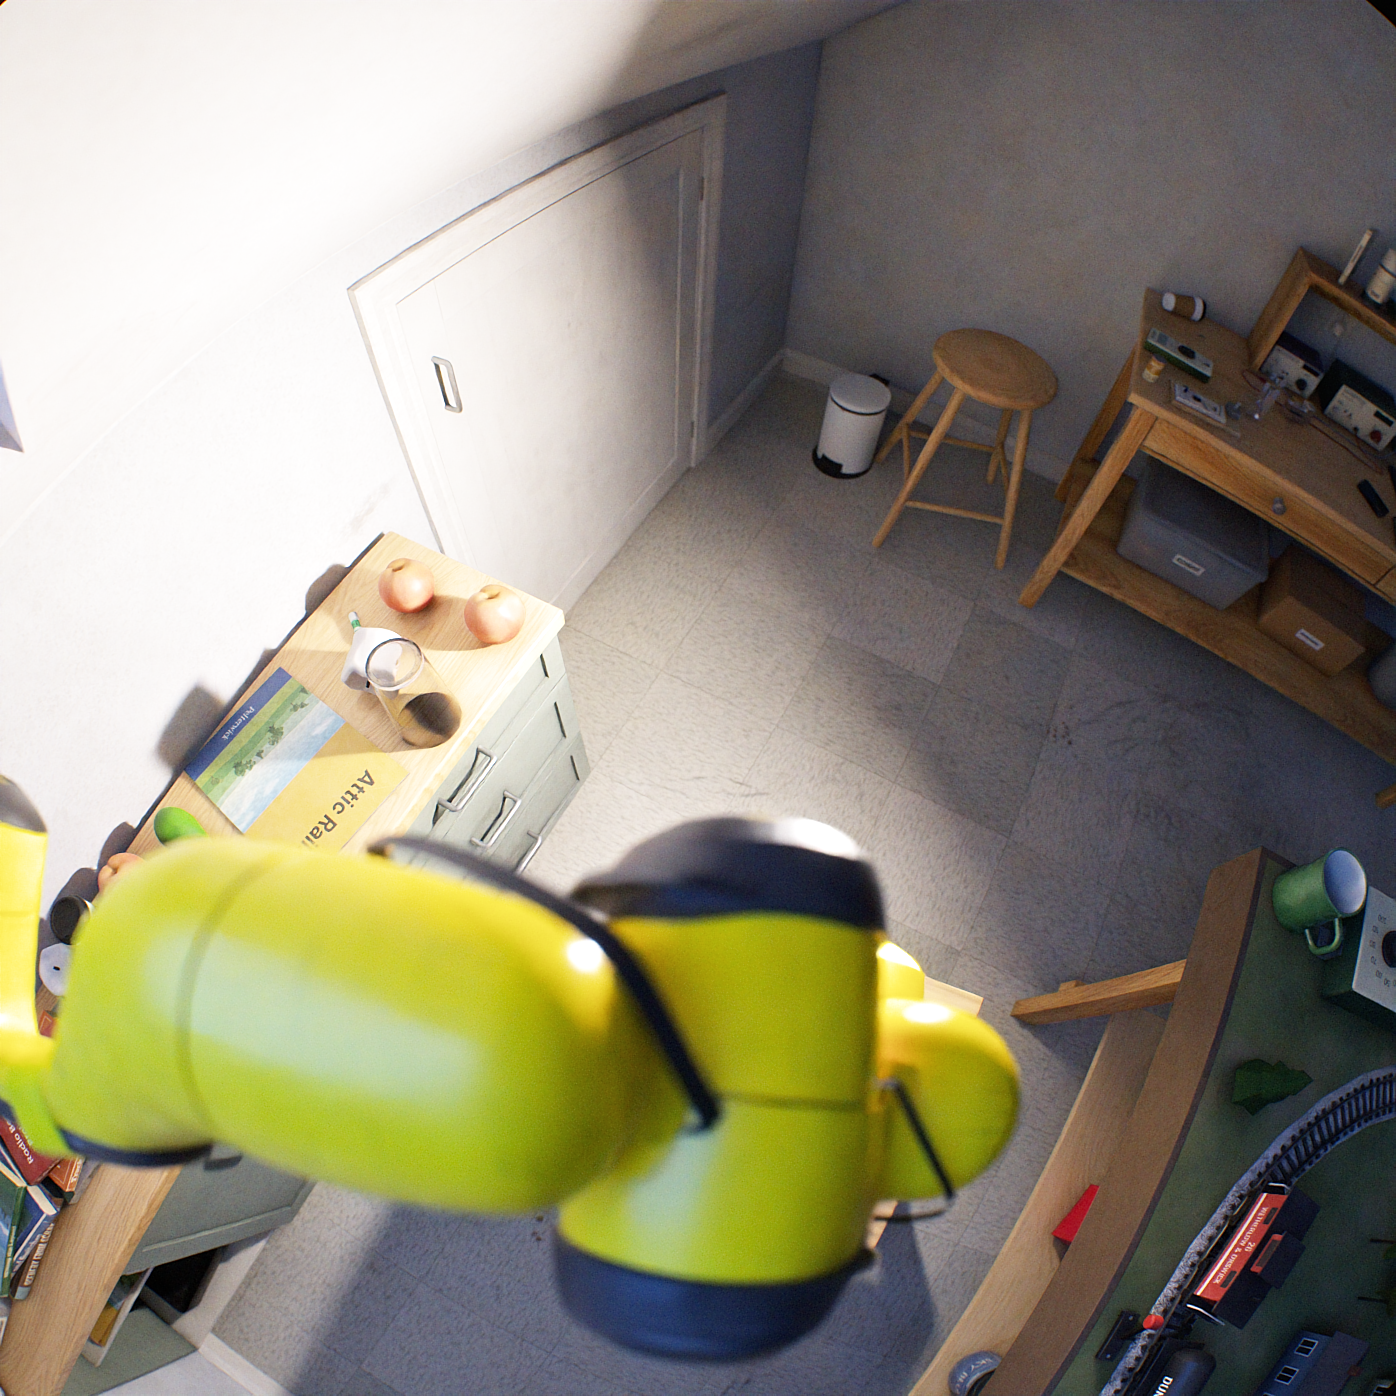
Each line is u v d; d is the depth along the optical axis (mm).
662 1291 177
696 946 225
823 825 1668
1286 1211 447
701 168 1302
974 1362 860
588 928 189
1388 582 1198
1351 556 1224
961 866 1625
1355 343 1245
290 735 923
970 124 1391
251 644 948
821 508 2105
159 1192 638
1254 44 805
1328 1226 492
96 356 391
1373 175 873
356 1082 151
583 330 1314
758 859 245
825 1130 206
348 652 928
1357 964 589
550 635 1029
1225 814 1682
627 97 929
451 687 966
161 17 125
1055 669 1874
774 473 2166
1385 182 863
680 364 1746
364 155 451
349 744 920
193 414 678
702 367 1843
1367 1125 544
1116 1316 483
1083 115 1217
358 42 251
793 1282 184
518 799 1216
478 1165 148
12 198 153
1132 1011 1199
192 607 816
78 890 788
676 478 2120
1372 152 828
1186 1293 465
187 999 161
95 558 646
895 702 1817
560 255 1119
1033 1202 1038
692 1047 210
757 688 1827
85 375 403
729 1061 210
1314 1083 582
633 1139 187
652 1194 194
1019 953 1528
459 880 1218
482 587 965
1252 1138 562
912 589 1979
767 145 1466
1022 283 1716
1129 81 1076
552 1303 1162
